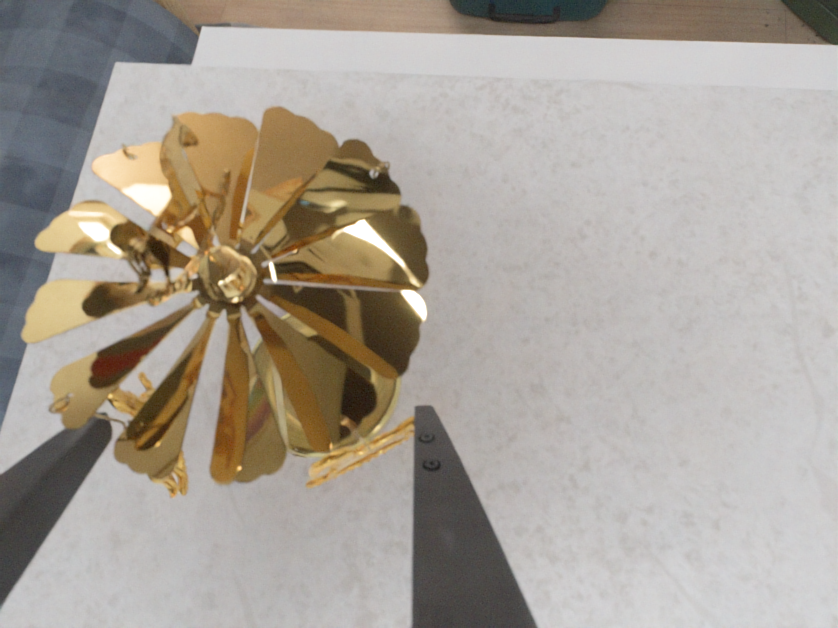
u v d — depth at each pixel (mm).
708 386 281
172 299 322
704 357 285
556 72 341
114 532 290
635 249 304
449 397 292
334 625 268
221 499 289
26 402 314
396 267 124
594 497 272
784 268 293
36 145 731
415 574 93
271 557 279
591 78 338
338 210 127
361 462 162
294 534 281
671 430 277
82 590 284
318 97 350
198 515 288
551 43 347
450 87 342
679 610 256
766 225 300
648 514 268
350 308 118
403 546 275
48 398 313
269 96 353
